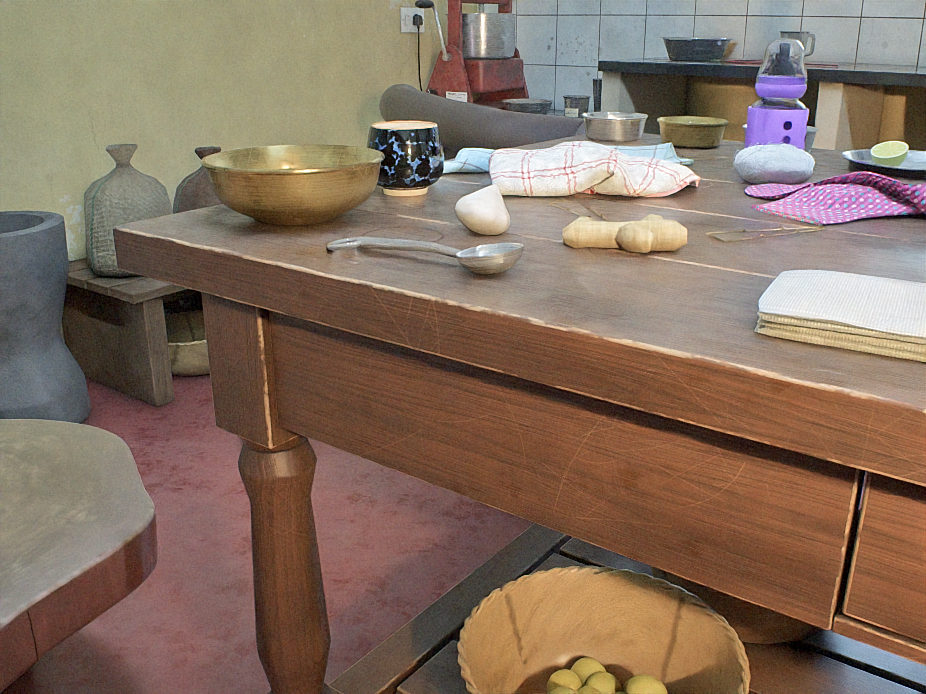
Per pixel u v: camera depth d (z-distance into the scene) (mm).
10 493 1026
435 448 688
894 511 482
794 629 1087
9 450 1130
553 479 626
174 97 2708
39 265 2050
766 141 1052
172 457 2087
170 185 2764
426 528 1796
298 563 879
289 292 648
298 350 755
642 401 493
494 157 913
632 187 864
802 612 536
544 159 885
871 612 507
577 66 3611
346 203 748
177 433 2209
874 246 696
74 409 2216
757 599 553
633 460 580
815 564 522
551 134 1688
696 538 568
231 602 1562
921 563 481
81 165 2509
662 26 3350
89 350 2492
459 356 566
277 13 2956
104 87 2514
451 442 676
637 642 1064
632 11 3404
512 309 541
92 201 2296
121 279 2349
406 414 697
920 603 488
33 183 2406
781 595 542
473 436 660
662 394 484
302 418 778
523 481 643
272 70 2991
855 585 508
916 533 478
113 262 2321
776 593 544
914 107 2916
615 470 591
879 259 658
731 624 1093
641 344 485
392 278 607
